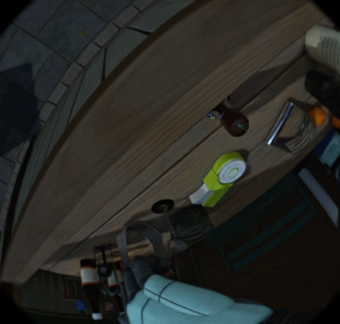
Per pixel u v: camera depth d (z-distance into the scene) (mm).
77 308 1607
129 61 136
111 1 690
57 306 1520
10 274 327
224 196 528
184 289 104
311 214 1716
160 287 107
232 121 238
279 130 377
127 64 135
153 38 131
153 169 371
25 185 562
